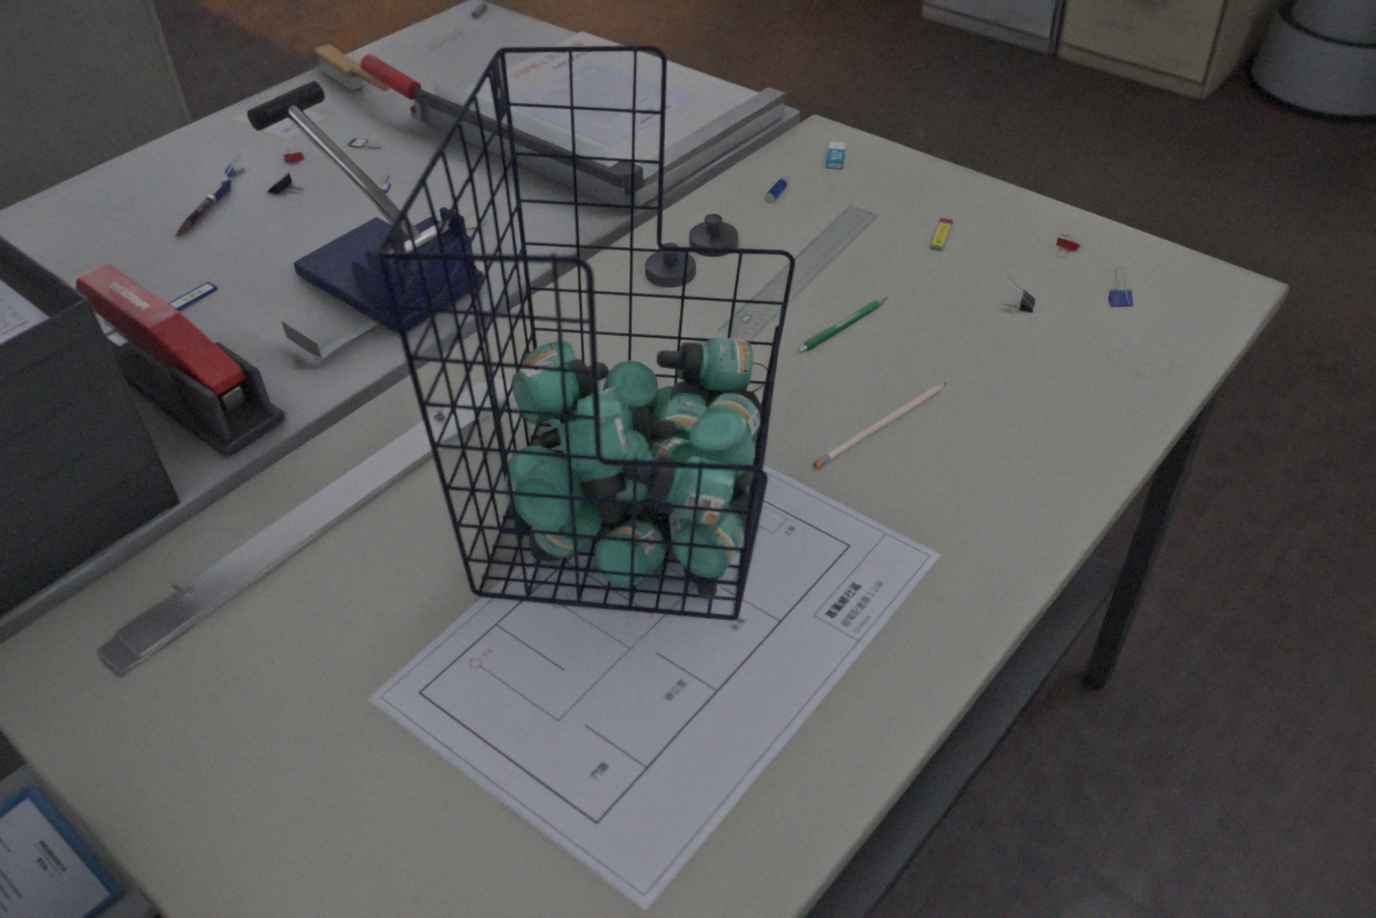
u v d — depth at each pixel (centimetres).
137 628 100.7
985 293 134.3
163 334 118.4
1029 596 101.9
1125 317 130.5
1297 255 269.2
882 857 139.1
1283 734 177.0
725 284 136.9
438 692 96.2
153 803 89.3
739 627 100.3
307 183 158.4
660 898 82.9
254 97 177.8
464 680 97.0
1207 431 226.6
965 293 134.4
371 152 164.0
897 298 134.0
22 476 99.8
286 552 106.9
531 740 92.7
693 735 92.5
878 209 147.9
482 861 85.3
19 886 143.5
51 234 151.1
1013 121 318.3
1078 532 107.2
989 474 113.0
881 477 113.1
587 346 129.1
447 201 153.9
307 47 365.3
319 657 99.1
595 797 88.9
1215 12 308.4
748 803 88.2
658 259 138.1
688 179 156.2
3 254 107.2
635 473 88.9
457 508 111.5
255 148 166.0
